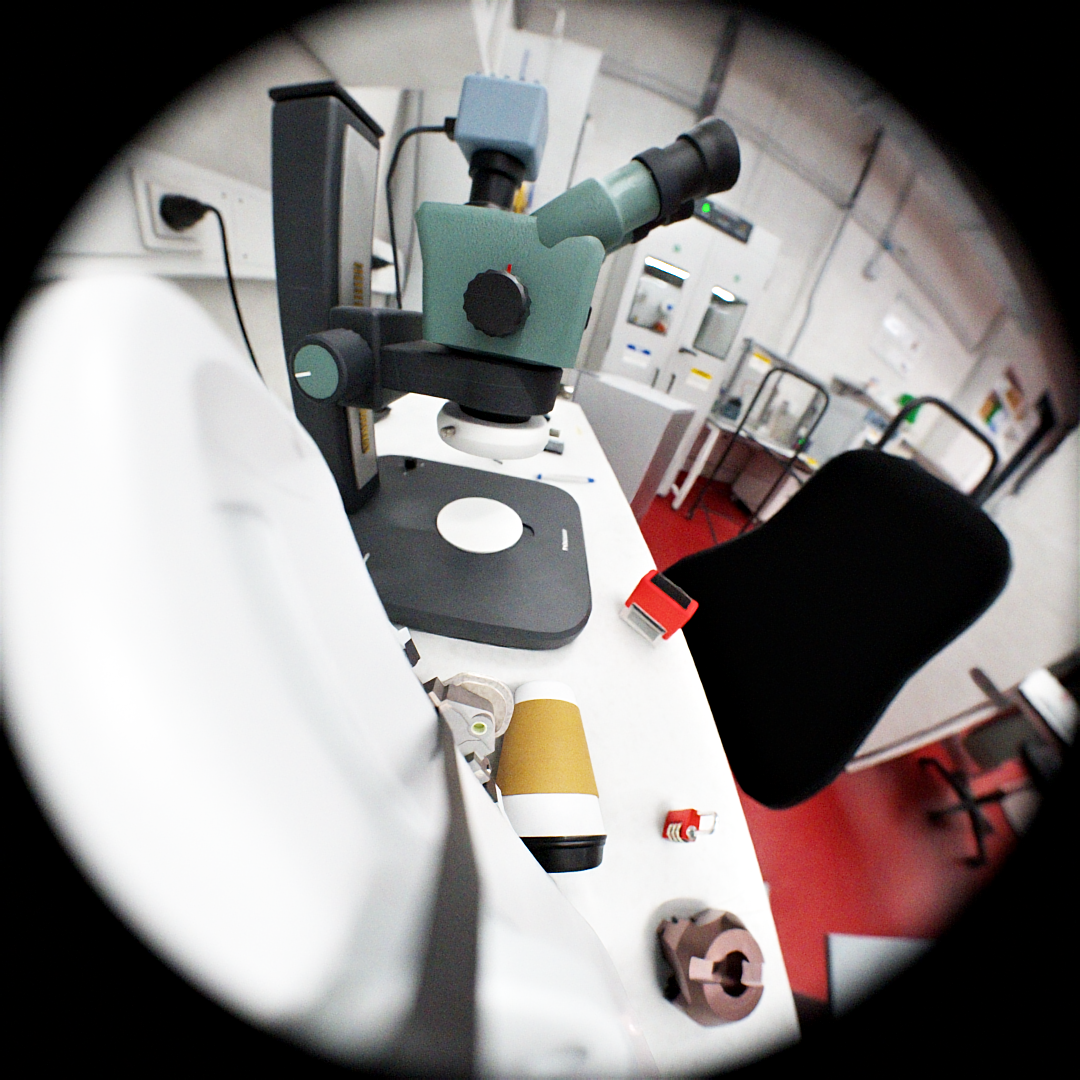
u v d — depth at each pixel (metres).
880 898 0.402
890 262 1.308
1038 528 0.346
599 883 0.120
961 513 0.167
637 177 0.100
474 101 0.086
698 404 1.823
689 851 0.137
